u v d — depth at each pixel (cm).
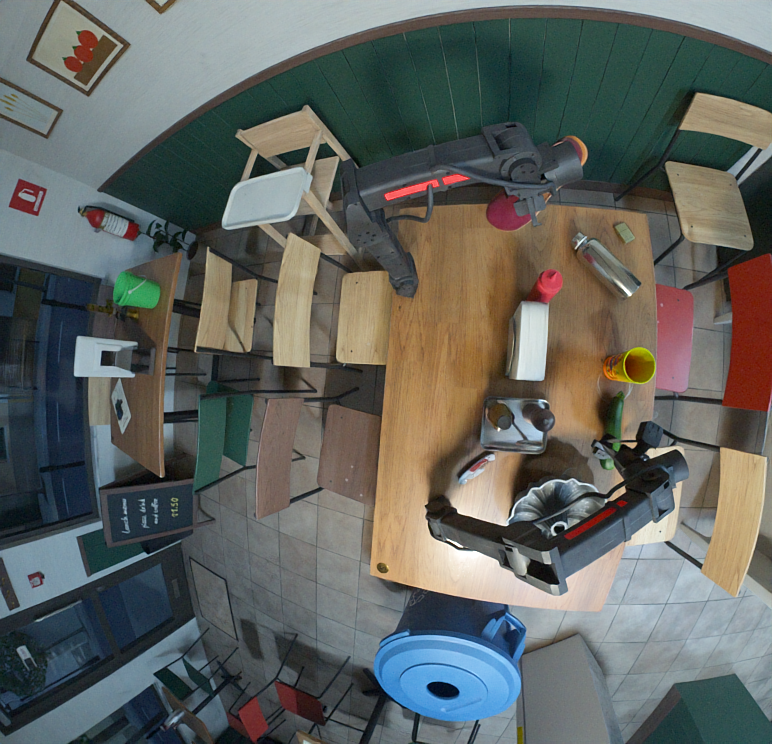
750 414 90.8
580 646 104.7
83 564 128.5
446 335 74.1
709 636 82.6
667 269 109.9
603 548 31.2
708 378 101.7
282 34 58.2
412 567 74.9
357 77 78.7
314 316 174.4
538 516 62.4
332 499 167.5
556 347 65.1
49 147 76.1
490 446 69.2
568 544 32.1
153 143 99.9
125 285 99.9
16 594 74.6
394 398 78.2
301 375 176.3
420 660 73.4
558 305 65.0
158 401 116.5
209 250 99.7
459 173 29.4
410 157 31.6
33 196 88.4
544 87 70.9
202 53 59.3
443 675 69.6
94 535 142.9
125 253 163.3
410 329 77.2
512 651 72.8
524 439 49.2
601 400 61.0
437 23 53.5
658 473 34.3
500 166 30.5
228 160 126.1
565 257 64.3
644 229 56.7
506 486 67.9
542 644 121.6
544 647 119.3
